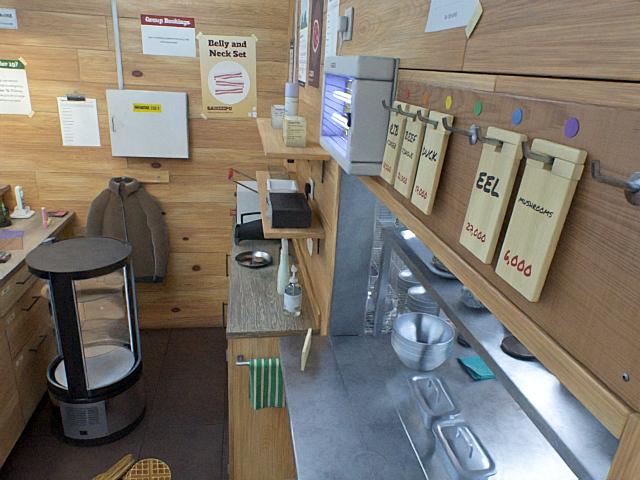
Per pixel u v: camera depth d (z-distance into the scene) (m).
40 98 2.706
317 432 1.211
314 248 1.983
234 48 2.775
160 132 2.789
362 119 0.948
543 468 1.144
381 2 1.037
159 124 2.772
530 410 0.749
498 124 0.541
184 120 2.786
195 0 2.654
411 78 0.855
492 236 0.513
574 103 0.419
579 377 0.414
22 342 2.251
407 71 0.875
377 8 1.067
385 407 1.316
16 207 2.778
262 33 2.772
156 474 2.021
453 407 1.239
